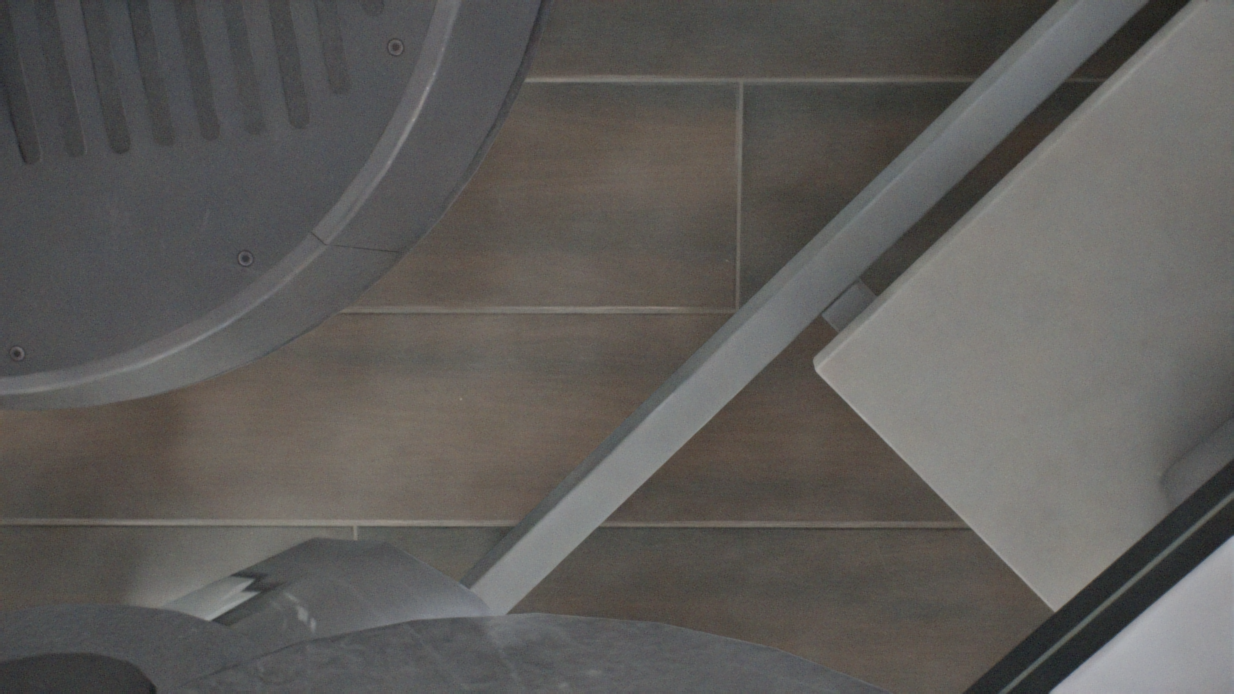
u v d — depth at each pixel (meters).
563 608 1.299
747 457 1.262
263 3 0.869
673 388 1.026
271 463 1.268
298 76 0.878
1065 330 0.988
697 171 1.201
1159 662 0.412
